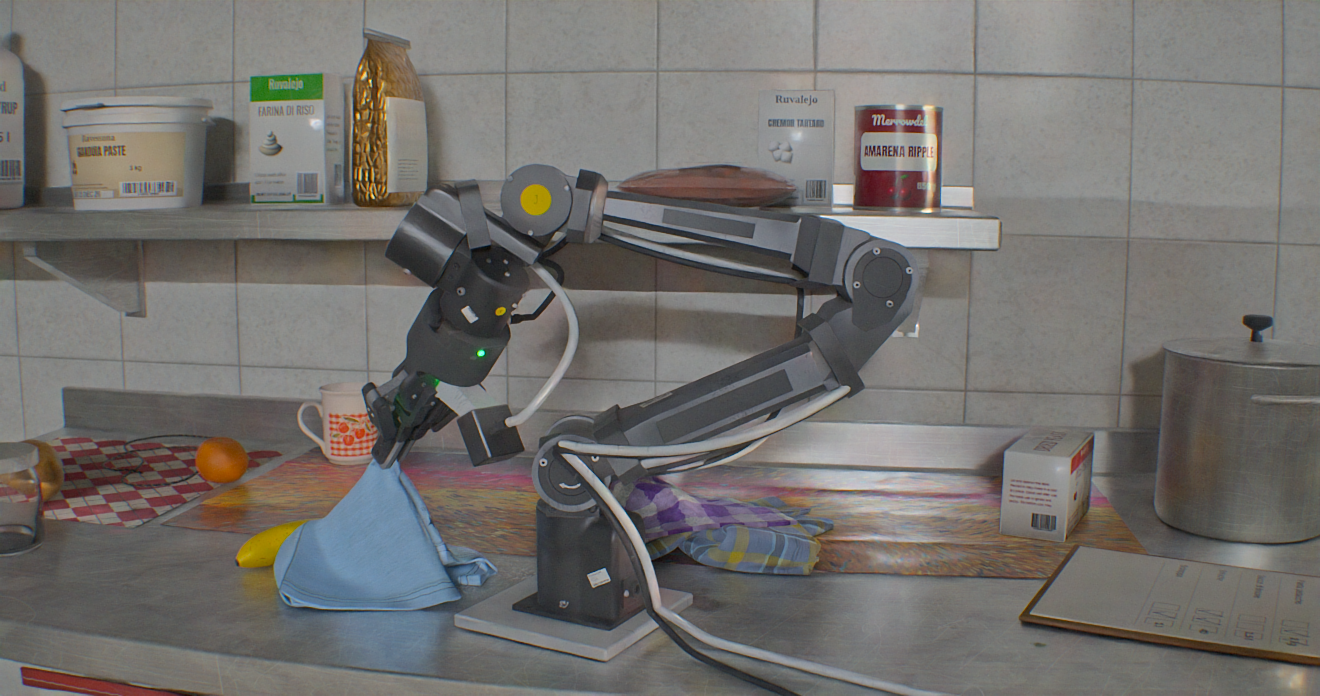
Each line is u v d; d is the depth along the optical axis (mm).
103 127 1368
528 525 1241
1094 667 869
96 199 1388
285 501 1314
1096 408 1481
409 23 1544
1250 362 1140
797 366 936
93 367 1681
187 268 1636
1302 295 1422
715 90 1498
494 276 922
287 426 1614
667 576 1092
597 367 1567
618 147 1526
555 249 981
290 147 1494
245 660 877
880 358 1513
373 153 1344
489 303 926
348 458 1479
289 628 938
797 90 1404
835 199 1471
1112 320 1464
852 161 1486
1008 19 1434
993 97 1450
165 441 1599
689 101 1505
